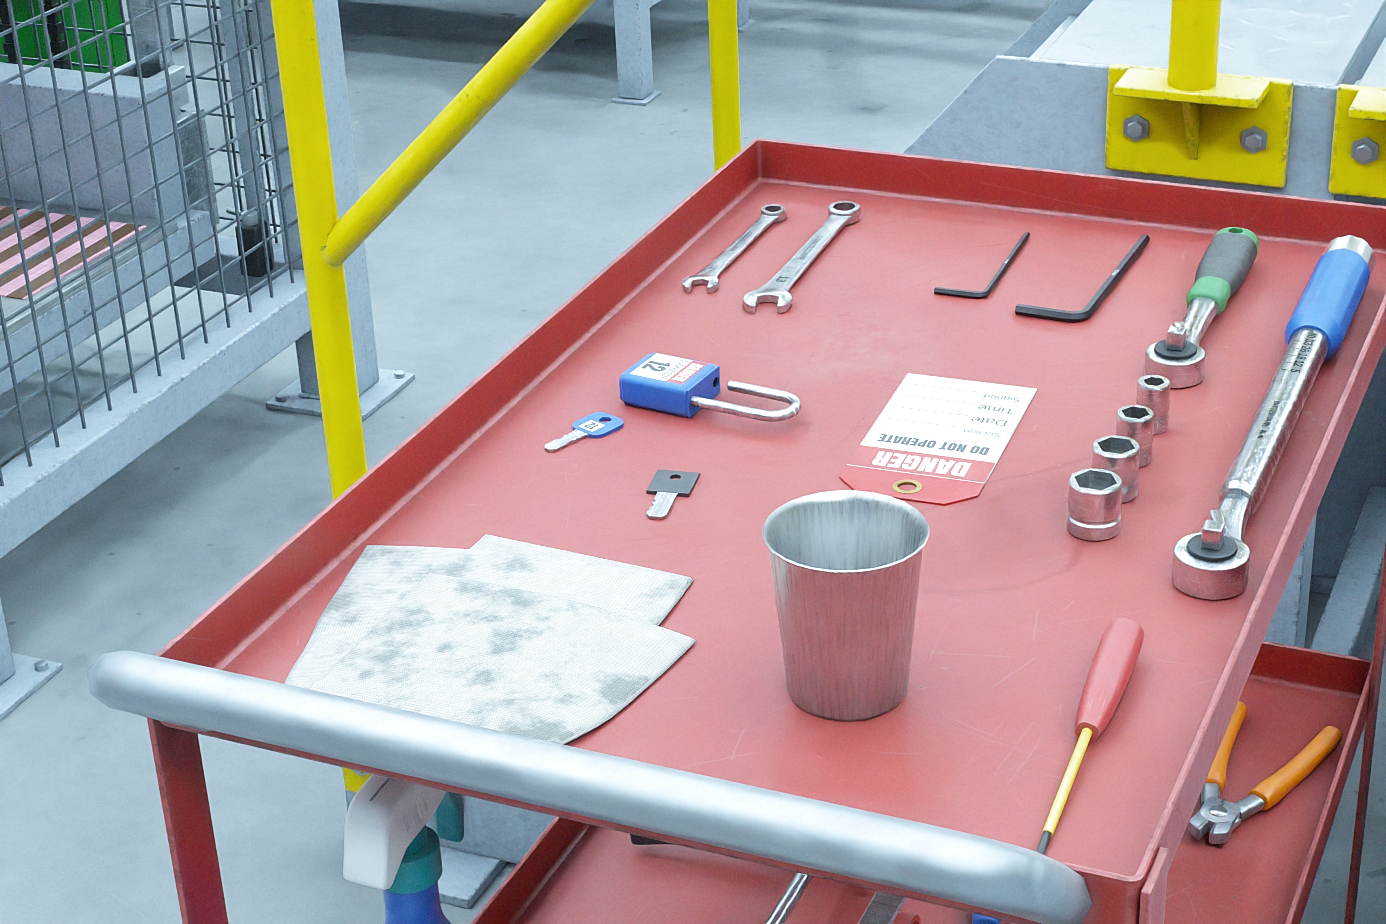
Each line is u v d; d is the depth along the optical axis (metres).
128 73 3.067
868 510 1.058
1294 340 1.315
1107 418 1.297
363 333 3.217
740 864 1.493
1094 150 1.721
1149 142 1.693
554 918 1.452
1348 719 1.610
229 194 3.975
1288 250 1.496
